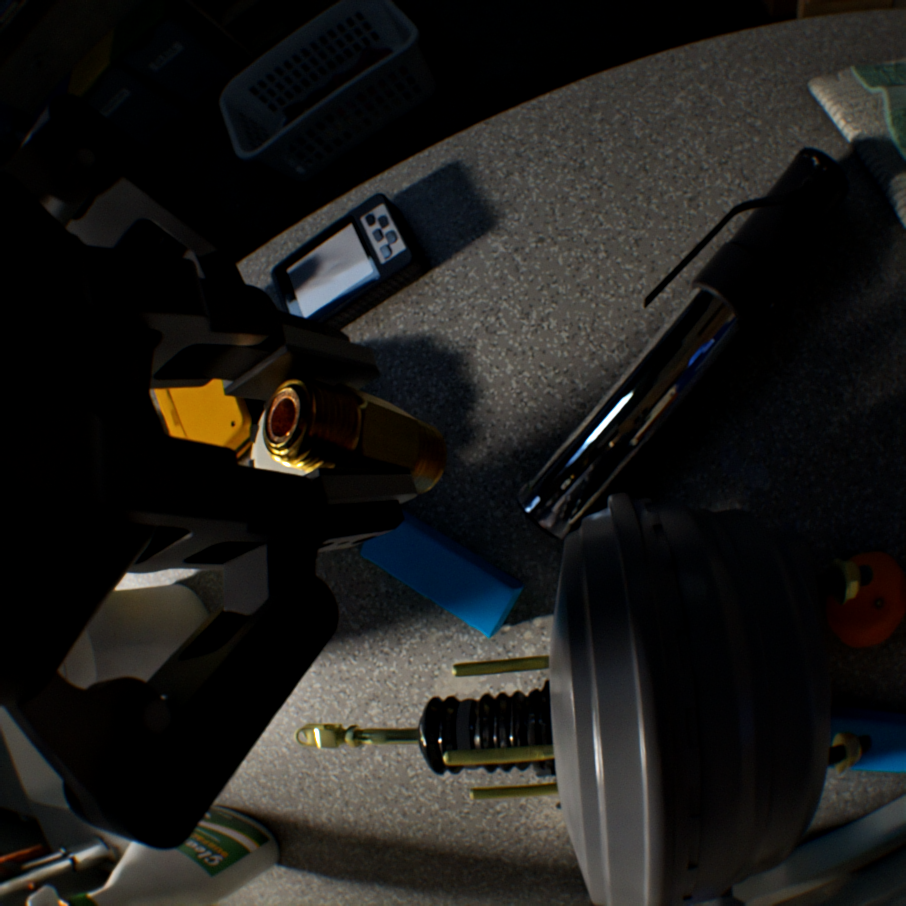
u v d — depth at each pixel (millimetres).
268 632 87
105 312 74
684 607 190
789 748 162
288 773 448
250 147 1445
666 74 386
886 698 302
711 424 363
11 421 53
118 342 81
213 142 1784
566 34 1372
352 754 429
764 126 358
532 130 420
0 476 51
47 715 55
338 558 444
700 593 191
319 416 127
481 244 426
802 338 345
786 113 351
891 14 306
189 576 495
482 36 1459
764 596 191
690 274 374
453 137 442
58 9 1215
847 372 333
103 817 55
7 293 57
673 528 224
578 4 1366
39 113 1580
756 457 352
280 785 450
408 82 1470
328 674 440
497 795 267
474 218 429
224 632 102
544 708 257
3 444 51
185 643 96
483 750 241
